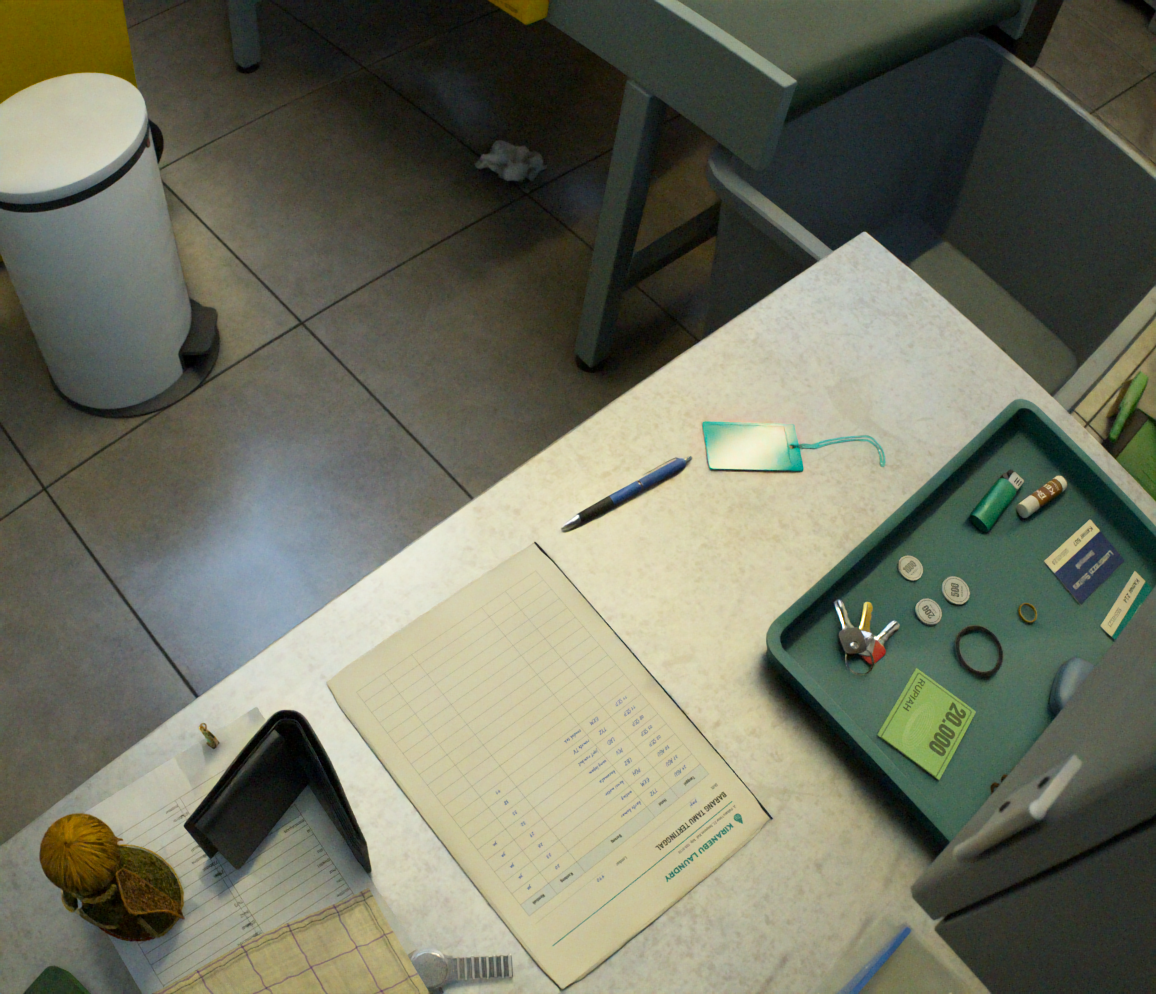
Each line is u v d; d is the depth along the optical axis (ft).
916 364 3.426
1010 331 6.580
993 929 1.280
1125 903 1.022
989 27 5.744
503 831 2.695
